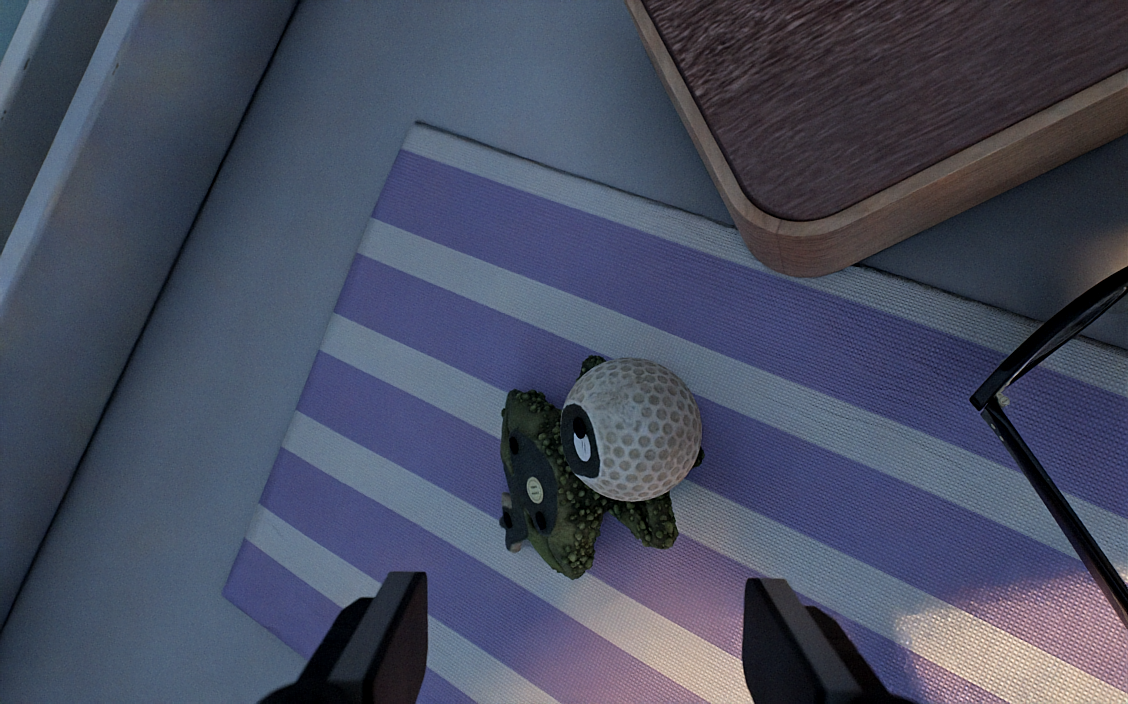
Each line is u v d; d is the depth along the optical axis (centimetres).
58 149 29.8
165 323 35.8
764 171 19.6
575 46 29.1
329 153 33.3
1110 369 20.7
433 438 28.8
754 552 23.6
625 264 26.7
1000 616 20.8
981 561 21.1
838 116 19.1
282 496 31.1
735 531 23.9
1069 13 17.3
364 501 29.6
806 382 23.7
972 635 21.0
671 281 25.9
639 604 24.8
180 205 34.7
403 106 32.0
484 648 26.6
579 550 22.3
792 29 20.0
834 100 19.2
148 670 33.1
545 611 26.0
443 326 29.3
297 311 32.7
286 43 35.3
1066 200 21.8
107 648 34.3
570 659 25.4
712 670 23.6
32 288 30.5
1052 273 21.7
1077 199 21.7
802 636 10.9
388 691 10.4
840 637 11.6
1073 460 20.6
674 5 21.6
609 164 27.8
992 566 21.0
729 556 23.8
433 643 27.4
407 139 31.3
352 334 30.8
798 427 23.6
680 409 18.4
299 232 33.3
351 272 31.3
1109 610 19.9
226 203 35.4
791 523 23.3
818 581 22.7
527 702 25.7
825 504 23.0
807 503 23.2
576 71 28.9
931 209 20.6
